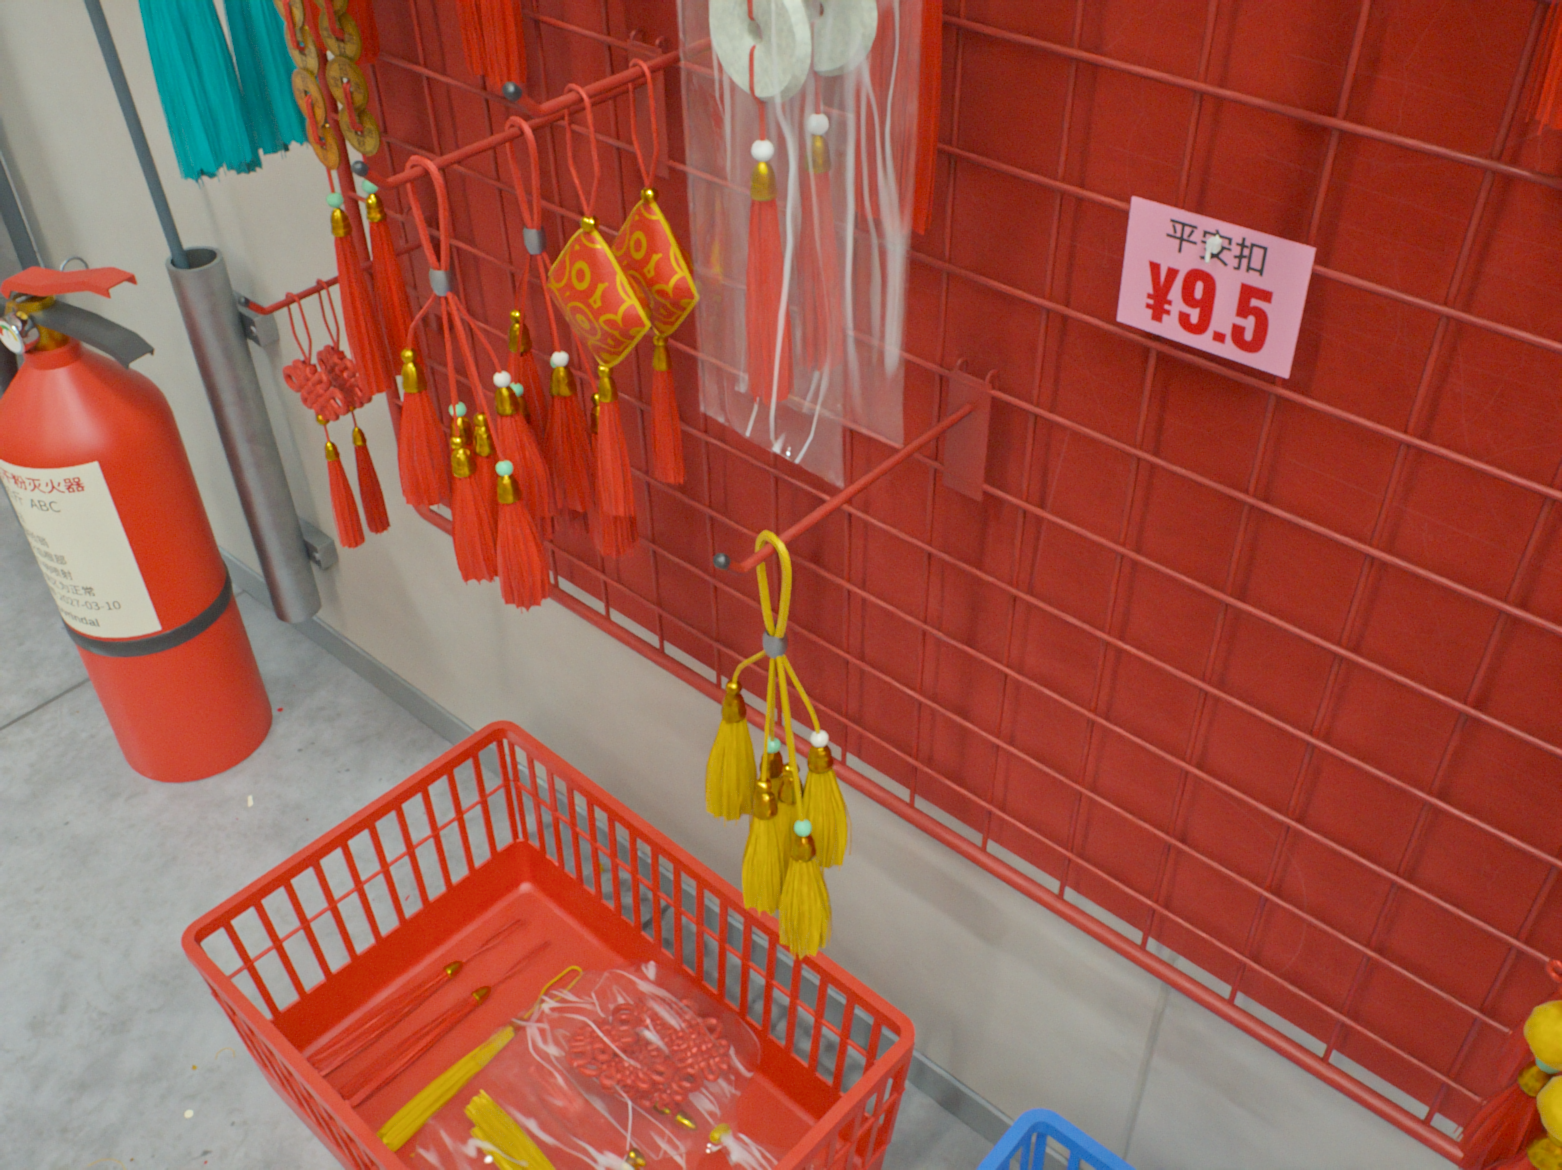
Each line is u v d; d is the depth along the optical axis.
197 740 1.249
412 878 1.190
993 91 0.576
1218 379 0.572
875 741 0.816
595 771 1.138
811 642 0.847
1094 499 0.646
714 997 1.046
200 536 1.172
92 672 1.208
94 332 1.013
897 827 0.892
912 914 0.930
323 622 1.374
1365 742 0.613
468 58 0.713
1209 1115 0.824
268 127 0.744
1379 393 0.529
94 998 1.107
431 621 1.206
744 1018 1.027
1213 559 0.618
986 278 0.599
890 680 0.780
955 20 0.547
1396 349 0.516
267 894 0.979
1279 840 0.650
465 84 0.770
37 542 1.116
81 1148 1.013
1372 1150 0.746
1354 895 0.660
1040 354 0.603
